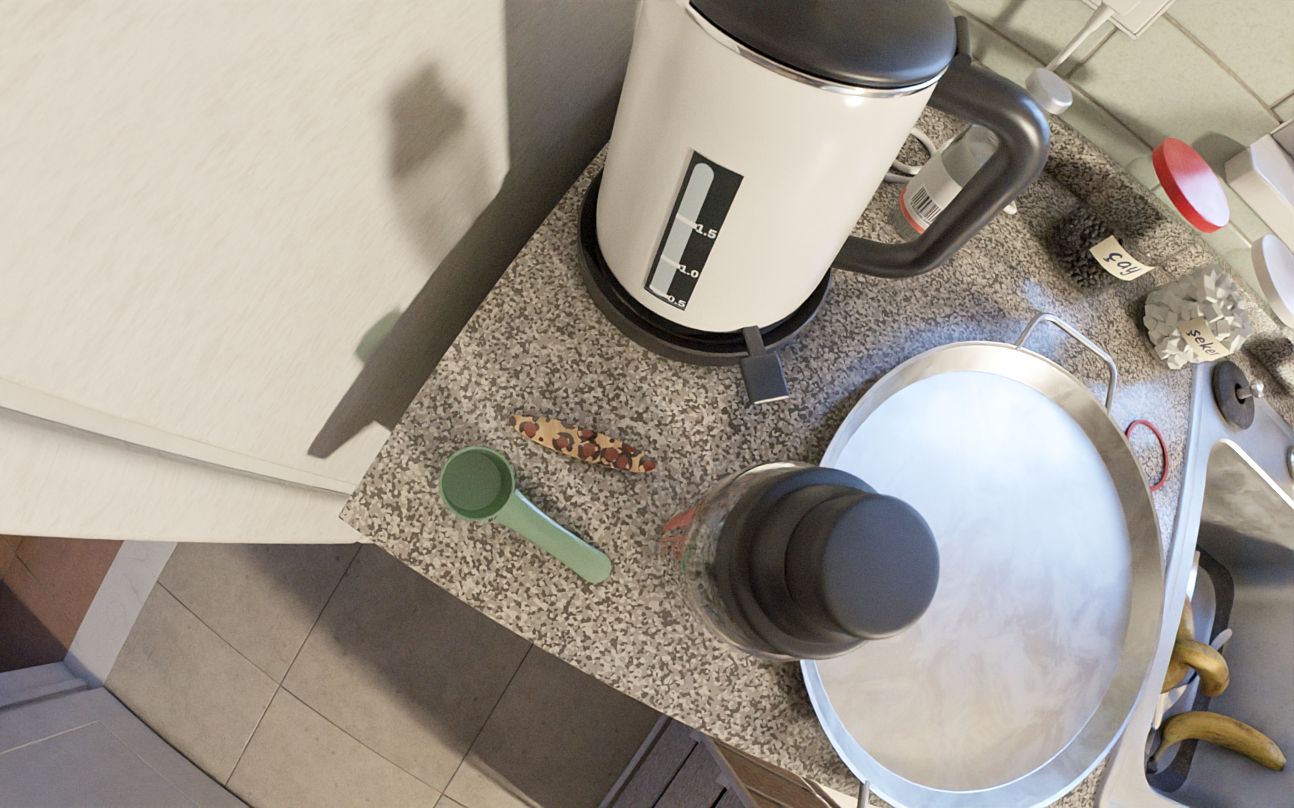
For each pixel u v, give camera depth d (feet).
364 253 0.921
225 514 0.888
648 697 0.971
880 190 1.332
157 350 0.582
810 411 1.149
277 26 0.491
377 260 0.972
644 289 1.005
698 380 1.142
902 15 0.508
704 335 1.075
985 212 0.759
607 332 1.150
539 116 1.229
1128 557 1.132
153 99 0.408
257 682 3.352
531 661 3.628
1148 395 1.277
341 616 3.561
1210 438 1.264
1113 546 1.135
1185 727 1.487
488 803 3.321
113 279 0.472
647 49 0.634
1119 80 1.107
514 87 1.049
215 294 0.637
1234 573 1.699
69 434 0.512
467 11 0.769
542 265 1.176
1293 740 1.151
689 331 1.070
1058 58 1.090
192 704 3.229
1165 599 1.106
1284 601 1.455
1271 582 1.532
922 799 0.916
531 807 3.344
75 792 2.123
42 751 2.187
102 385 0.518
